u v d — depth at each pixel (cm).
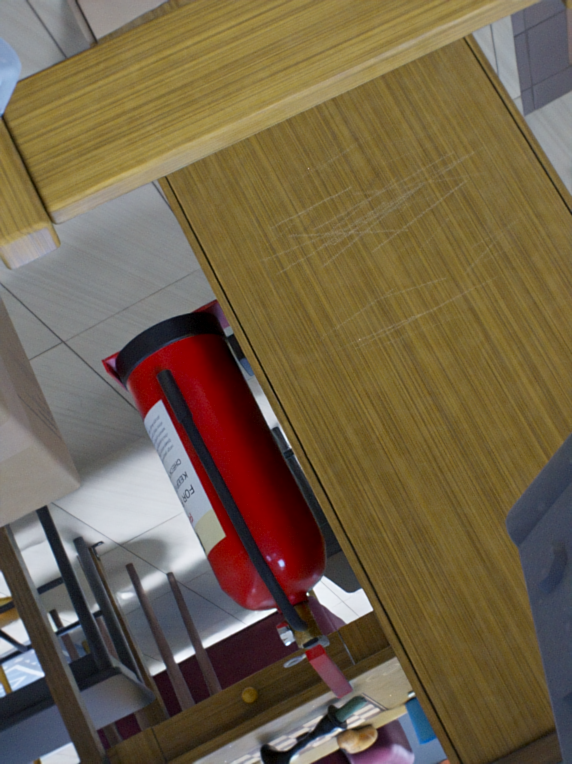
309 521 192.9
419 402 175.4
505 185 180.7
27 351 286.9
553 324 174.9
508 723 163.7
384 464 174.2
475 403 174.1
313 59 89.5
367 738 362.4
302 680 310.4
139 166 88.1
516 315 176.0
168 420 196.4
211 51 90.2
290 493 193.4
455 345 176.4
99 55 90.8
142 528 404.2
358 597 587.3
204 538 193.4
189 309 302.0
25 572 325.9
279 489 192.6
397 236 181.5
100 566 395.7
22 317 274.5
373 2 90.4
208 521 192.3
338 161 185.7
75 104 89.8
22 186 87.5
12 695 337.8
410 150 184.3
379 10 90.2
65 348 292.5
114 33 196.6
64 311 279.4
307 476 175.6
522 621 166.4
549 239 177.8
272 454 195.5
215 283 184.5
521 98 287.1
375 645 309.8
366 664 304.0
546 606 8.7
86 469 350.6
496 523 169.9
